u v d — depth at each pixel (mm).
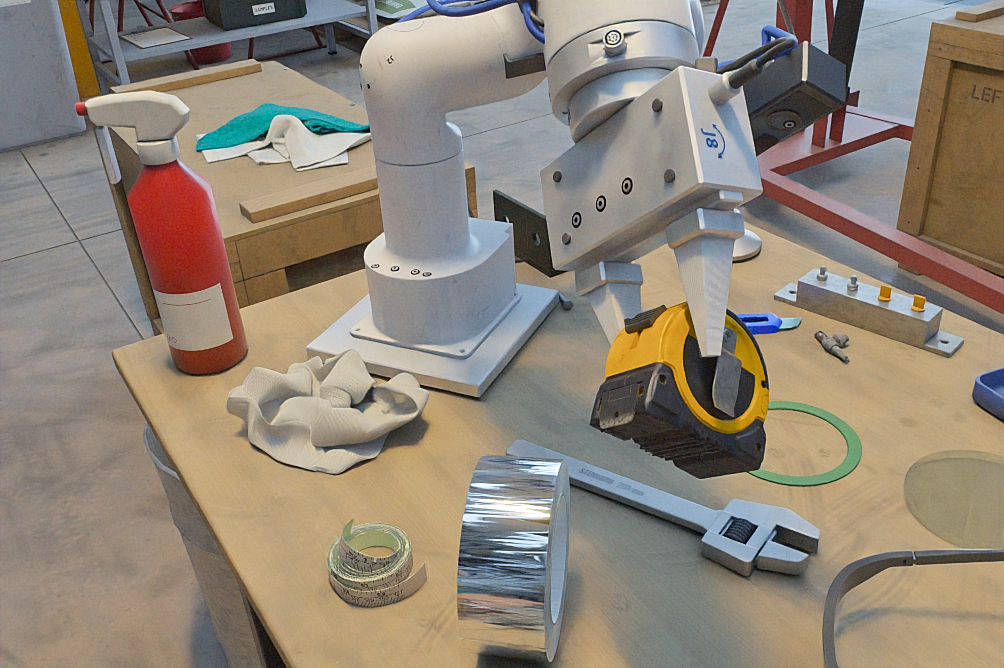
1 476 2069
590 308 974
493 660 600
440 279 851
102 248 3063
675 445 446
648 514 706
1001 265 2391
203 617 1687
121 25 4545
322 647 617
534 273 1047
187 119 812
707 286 425
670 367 428
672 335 432
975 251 2447
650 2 454
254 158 1750
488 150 3629
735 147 427
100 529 1903
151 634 1660
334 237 1573
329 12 4483
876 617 611
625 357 446
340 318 950
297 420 792
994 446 750
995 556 583
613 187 461
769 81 485
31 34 3795
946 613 611
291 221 1518
